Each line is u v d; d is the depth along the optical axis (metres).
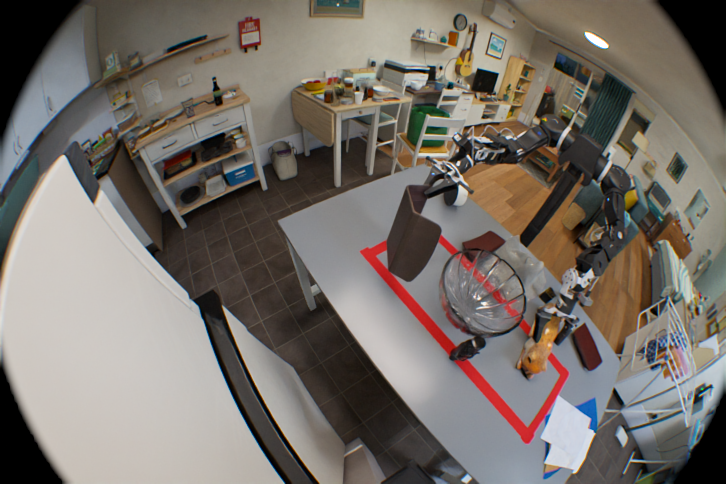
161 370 0.181
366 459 0.554
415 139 1.717
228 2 0.858
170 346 0.231
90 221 0.134
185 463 0.113
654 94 1.049
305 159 2.345
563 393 0.476
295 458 0.298
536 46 2.865
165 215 1.754
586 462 0.688
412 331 0.599
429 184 0.596
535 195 2.400
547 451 0.370
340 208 0.850
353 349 1.269
